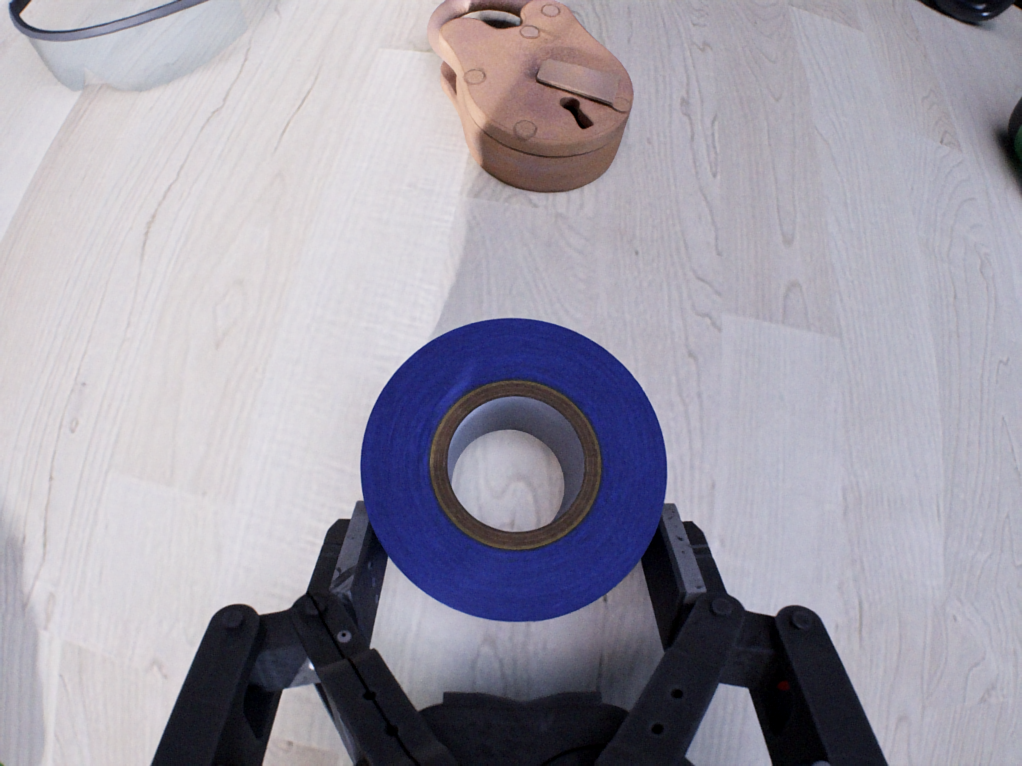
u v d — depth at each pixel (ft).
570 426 0.536
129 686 0.524
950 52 0.971
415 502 0.502
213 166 0.731
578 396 0.541
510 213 0.732
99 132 0.744
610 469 0.522
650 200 0.755
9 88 0.773
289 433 0.628
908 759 0.549
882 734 0.559
